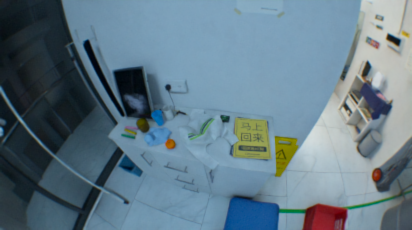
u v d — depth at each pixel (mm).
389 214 498
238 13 528
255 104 877
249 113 943
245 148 733
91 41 768
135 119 969
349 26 383
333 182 1159
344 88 2072
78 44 801
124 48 780
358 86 1560
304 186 1210
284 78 698
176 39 685
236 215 862
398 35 510
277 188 1249
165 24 631
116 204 1161
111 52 820
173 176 1085
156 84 954
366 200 854
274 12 482
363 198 890
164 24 631
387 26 675
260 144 743
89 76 1065
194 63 773
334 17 392
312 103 750
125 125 936
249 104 889
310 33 493
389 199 680
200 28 619
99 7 565
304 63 604
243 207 902
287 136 1009
